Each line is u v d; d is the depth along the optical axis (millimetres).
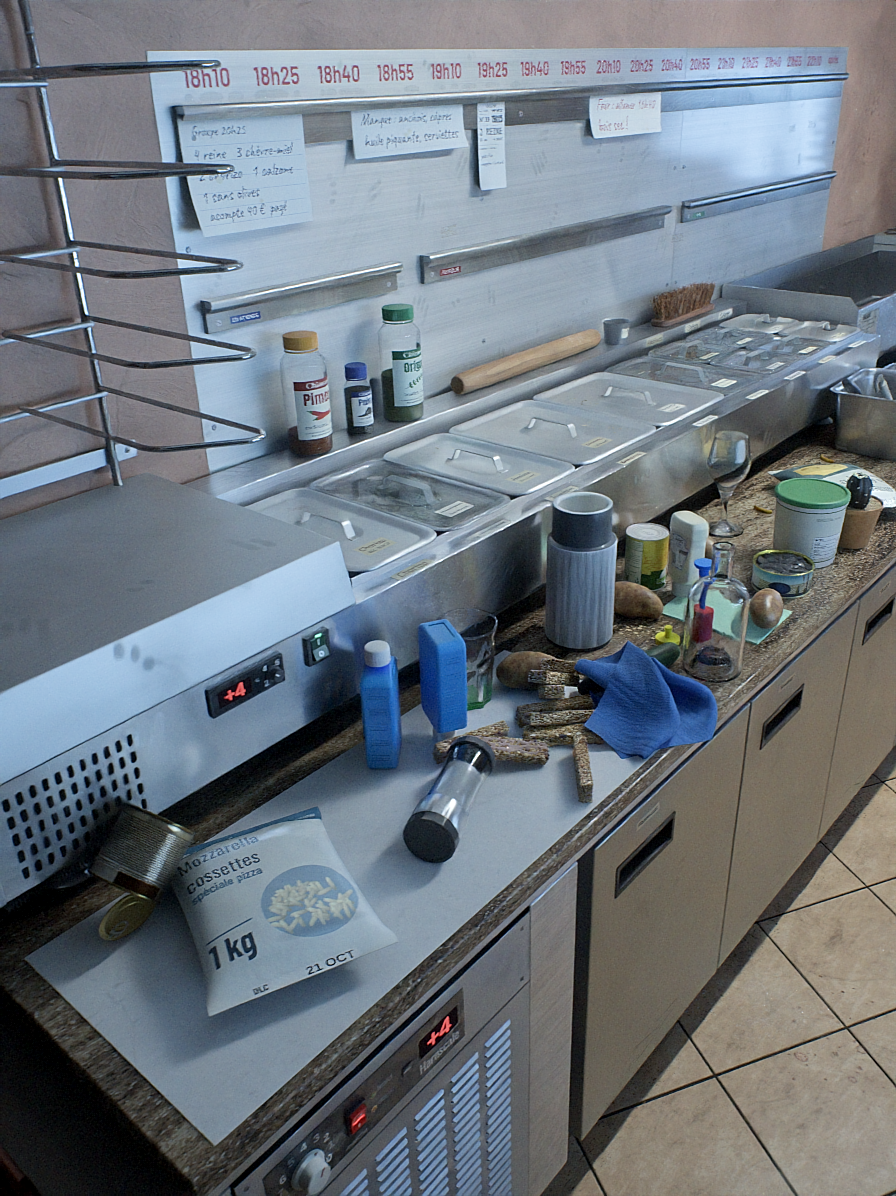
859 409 2354
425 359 1993
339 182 1706
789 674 1755
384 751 1342
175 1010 1019
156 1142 894
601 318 2422
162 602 1170
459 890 1157
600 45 2130
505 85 1944
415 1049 1130
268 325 1679
